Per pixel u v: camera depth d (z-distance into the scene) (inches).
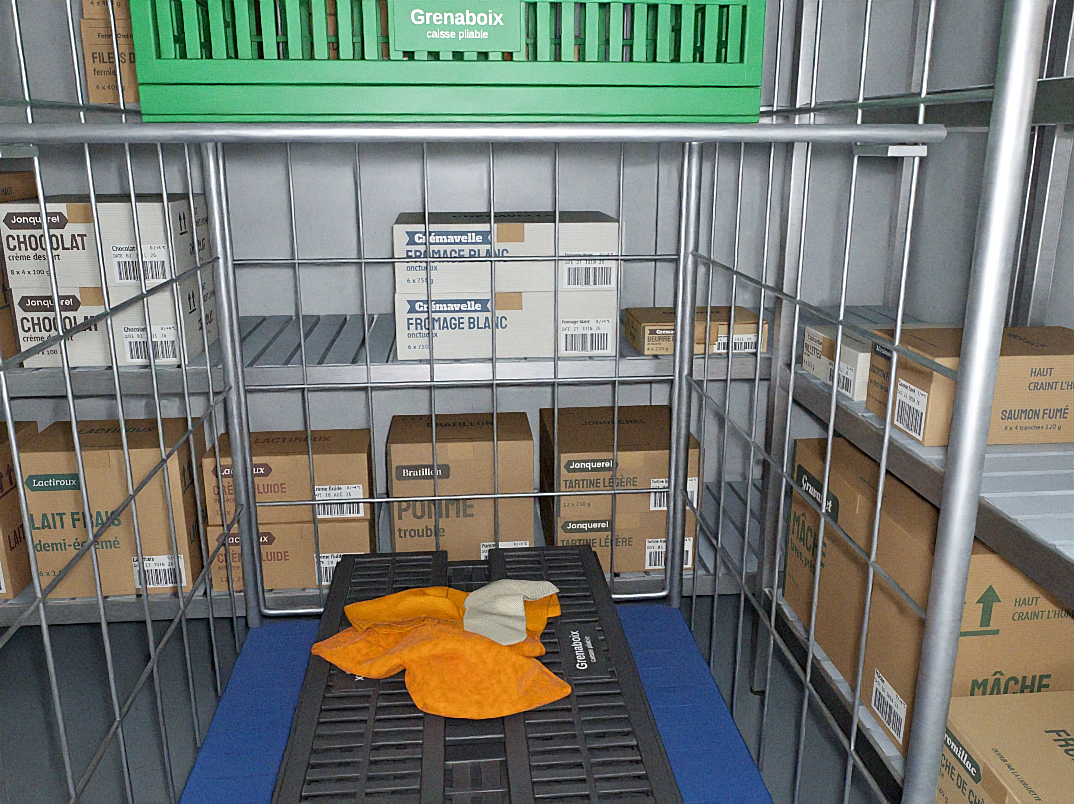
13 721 61.27
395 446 59.76
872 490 49.14
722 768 44.67
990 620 42.57
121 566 60.14
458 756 38.68
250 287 74.42
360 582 52.11
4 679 66.06
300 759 36.19
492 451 60.49
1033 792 35.71
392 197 73.53
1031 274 57.95
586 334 59.01
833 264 78.54
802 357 56.14
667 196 75.60
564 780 35.37
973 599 42.15
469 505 61.38
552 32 48.64
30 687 65.11
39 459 57.61
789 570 59.16
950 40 69.47
